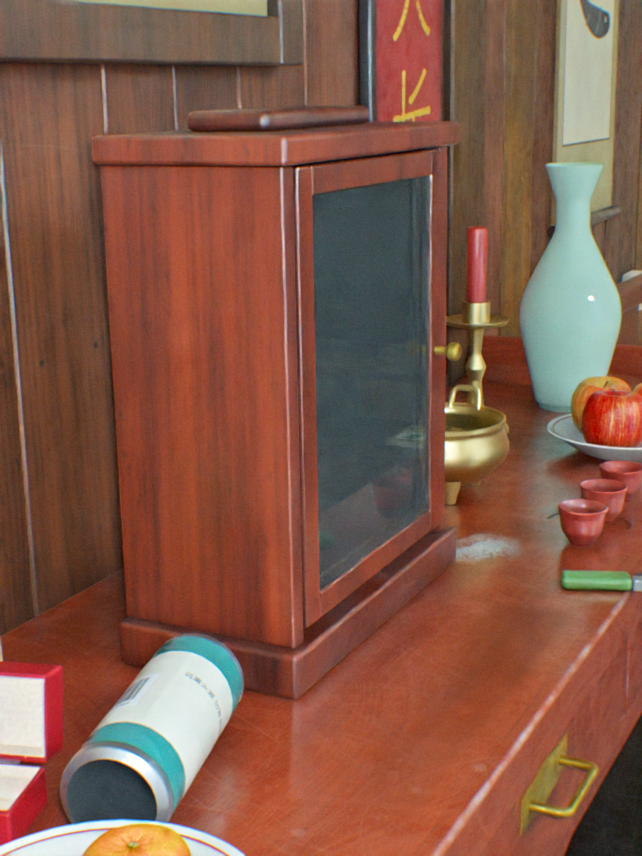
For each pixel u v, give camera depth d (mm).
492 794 840
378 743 889
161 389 955
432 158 1092
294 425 920
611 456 1521
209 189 897
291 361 906
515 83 2173
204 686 848
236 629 976
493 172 2126
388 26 1664
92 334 1204
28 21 1037
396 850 764
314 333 930
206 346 928
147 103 1244
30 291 1120
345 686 975
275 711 937
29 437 1138
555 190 1729
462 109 1912
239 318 910
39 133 1109
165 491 976
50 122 1121
